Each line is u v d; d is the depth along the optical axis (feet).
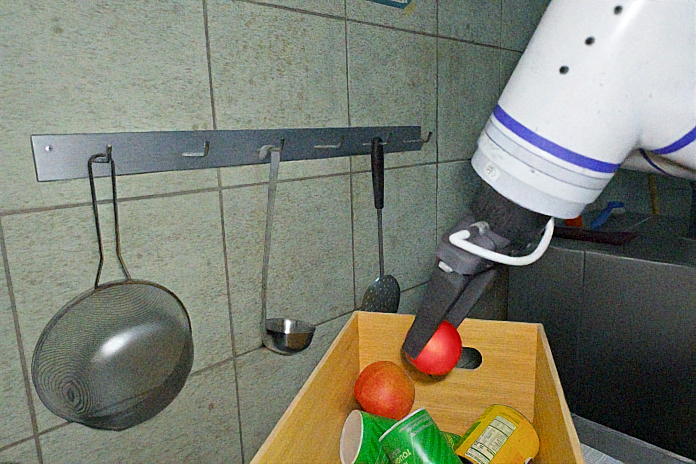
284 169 2.412
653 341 3.055
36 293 1.716
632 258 3.071
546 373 1.774
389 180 2.978
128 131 1.872
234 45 2.145
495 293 4.100
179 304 1.987
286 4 2.309
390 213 3.020
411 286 3.259
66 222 1.757
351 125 2.699
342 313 2.823
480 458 1.750
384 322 2.255
